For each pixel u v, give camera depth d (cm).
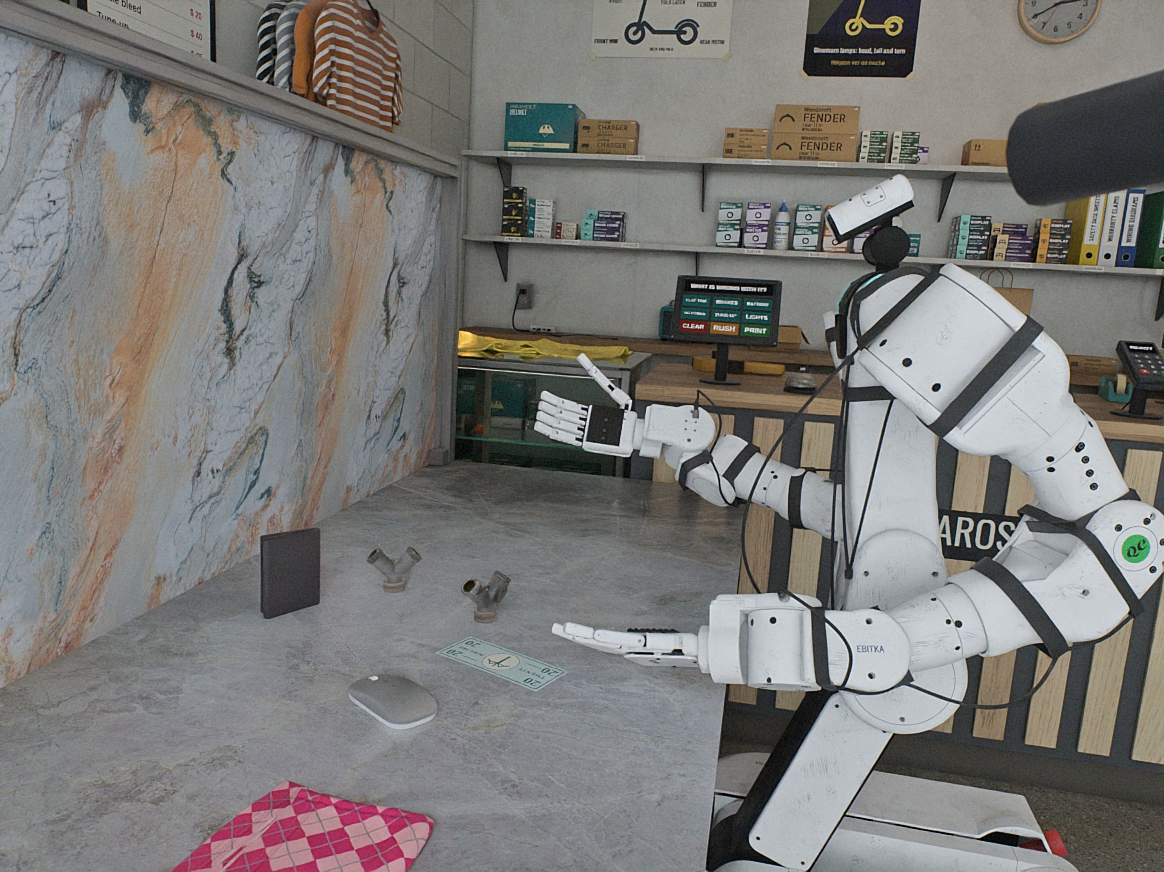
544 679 103.2
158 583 117.8
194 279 119.3
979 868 128.7
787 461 214.3
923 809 138.2
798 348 372.9
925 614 91.8
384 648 109.1
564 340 381.4
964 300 87.1
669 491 198.0
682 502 188.9
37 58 91.3
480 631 115.9
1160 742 206.5
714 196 393.2
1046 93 361.0
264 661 103.8
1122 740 209.2
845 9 370.4
